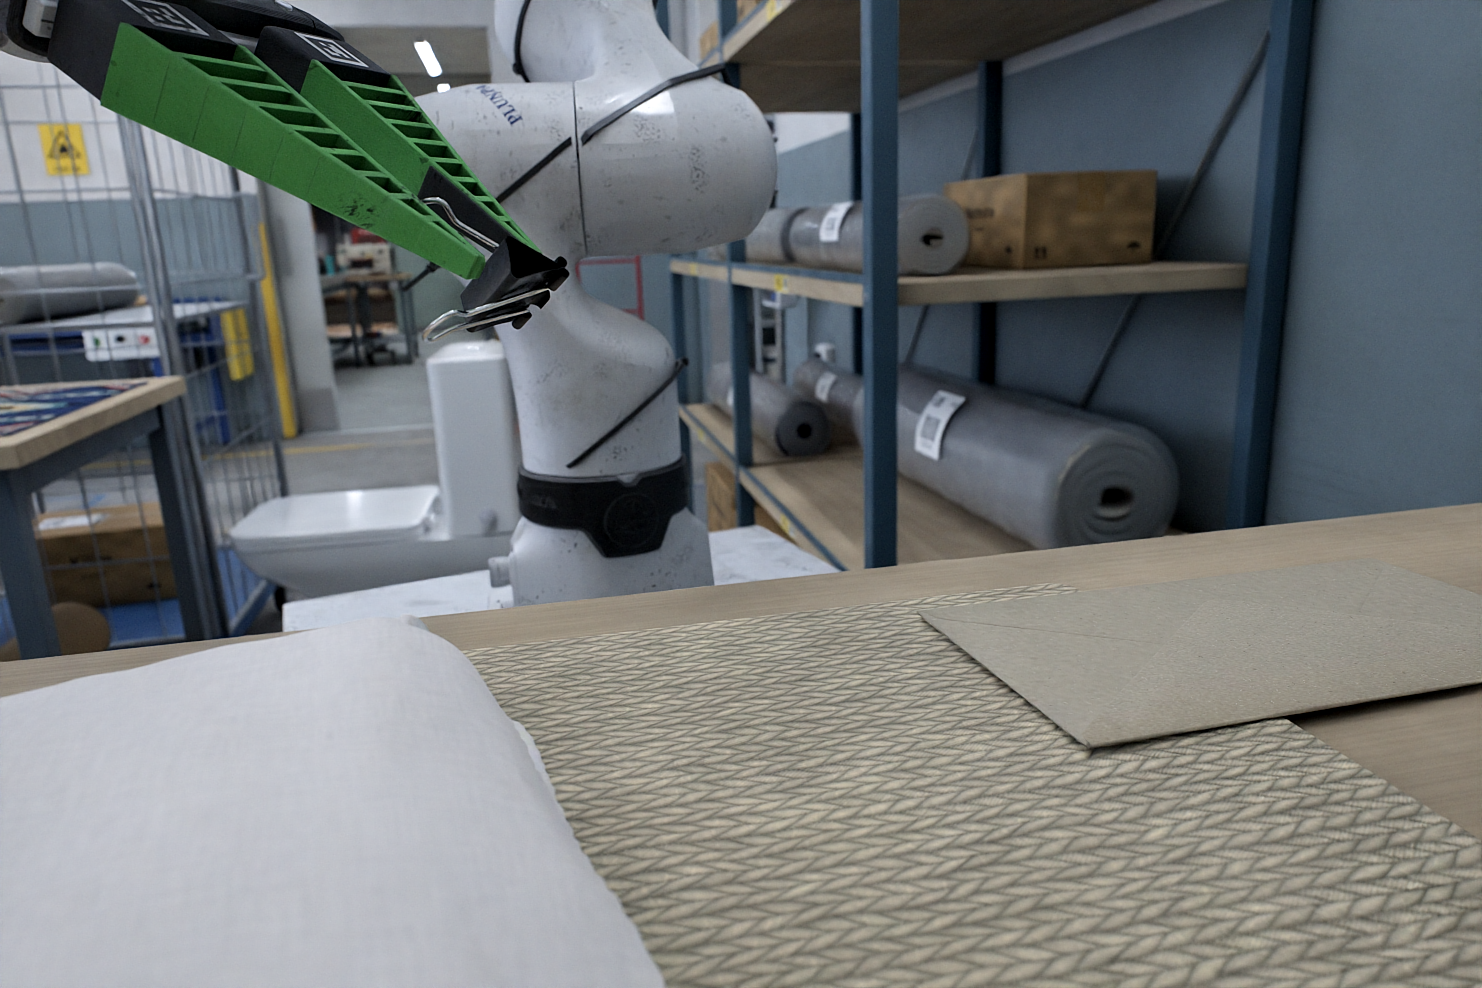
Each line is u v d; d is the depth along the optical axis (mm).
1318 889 221
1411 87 1156
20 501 1462
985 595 403
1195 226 1546
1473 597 389
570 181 602
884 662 344
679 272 2931
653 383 653
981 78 2113
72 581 2502
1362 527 484
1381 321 1225
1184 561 446
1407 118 1165
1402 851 232
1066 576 433
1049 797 260
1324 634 350
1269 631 353
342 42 357
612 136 601
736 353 2127
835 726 301
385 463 4981
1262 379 1395
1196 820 247
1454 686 313
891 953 206
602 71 628
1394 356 1211
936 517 1761
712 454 4901
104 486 4715
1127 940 207
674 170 608
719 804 262
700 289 5934
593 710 317
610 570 663
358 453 5249
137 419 1944
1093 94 1784
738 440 2174
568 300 626
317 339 5795
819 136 3387
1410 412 1196
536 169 597
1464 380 1123
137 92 270
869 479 1317
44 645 1500
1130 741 282
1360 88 1225
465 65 11244
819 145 3396
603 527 652
